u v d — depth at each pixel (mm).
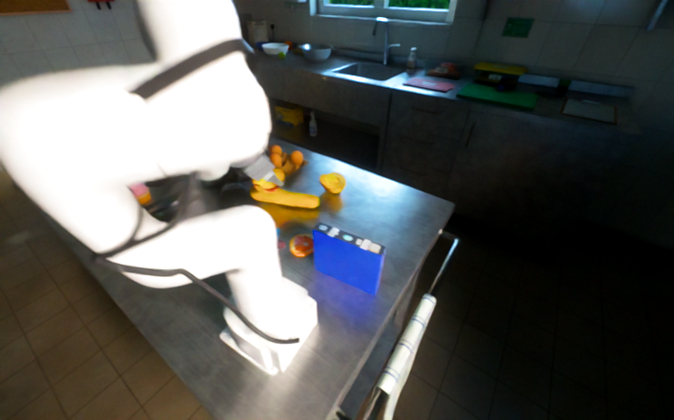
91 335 1417
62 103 162
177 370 472
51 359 1326
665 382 1261
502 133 1558
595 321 1489
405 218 783
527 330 1448
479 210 1865
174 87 182
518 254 1859
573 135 1378
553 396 1216
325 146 2569
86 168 176
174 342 509
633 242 1951
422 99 1714
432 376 1276
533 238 1744
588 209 2051
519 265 1785
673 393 1227
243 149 215
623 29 1536
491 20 1847
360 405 986
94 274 627
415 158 1955
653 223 1870
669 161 1682
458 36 1998
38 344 1380
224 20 208
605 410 1176
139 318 545
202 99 187
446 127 1723
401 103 1818
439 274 654
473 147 1687
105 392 1219
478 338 1414
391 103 1859
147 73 182
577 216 1541
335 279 619
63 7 2216
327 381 460
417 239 718
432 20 2136
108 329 1442
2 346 1372
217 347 502
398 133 1938
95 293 1609
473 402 1197
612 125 1316
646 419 1152
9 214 2156
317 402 436
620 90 1636
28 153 162
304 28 2699
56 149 164
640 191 1829
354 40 2465
